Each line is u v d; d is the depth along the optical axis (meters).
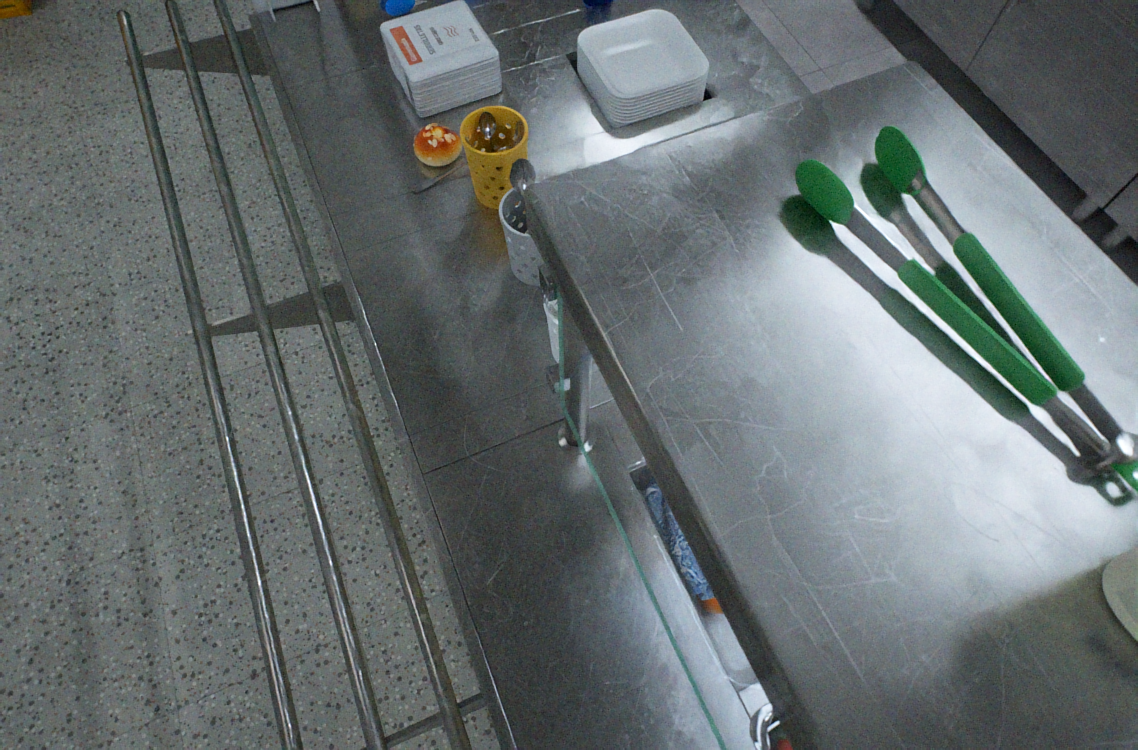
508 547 0.963
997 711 0.410
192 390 2.032
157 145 1.470
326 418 1.994
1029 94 2.248
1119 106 2.020
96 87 2.584
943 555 0.450
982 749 0.401
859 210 0.538
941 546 0.452
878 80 0.647
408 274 1.169
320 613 1.754
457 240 1.202
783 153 0.606
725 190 0.587
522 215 1.136
